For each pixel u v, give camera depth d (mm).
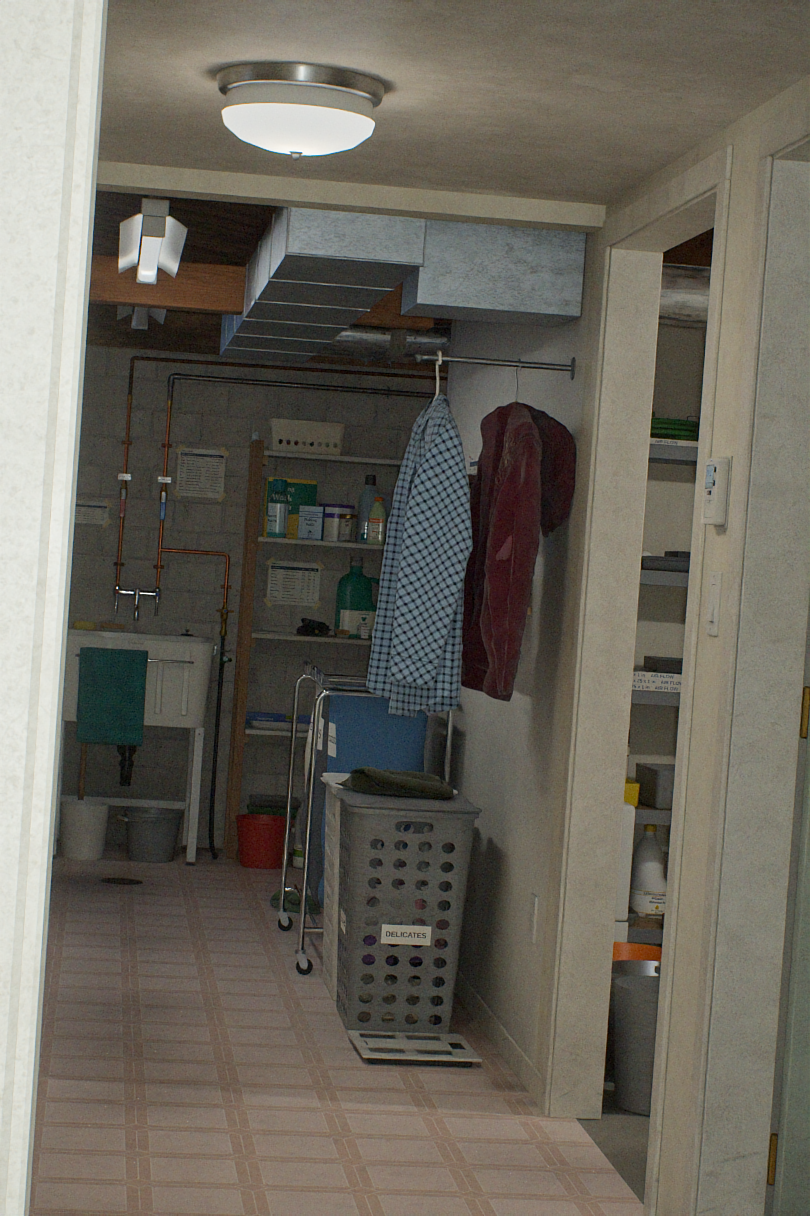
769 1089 4214
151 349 9836
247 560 9536
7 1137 801
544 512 5869
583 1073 5566
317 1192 4784
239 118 4253
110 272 7483
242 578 9804
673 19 3640
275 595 9860
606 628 5535
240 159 5291
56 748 855
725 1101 4205
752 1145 4214
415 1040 6195
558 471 5773
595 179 5228
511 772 6369
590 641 5532
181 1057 5922
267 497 9687
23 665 794
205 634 9837
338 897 6639
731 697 4187
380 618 6022
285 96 4201
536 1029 5789
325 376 9857
